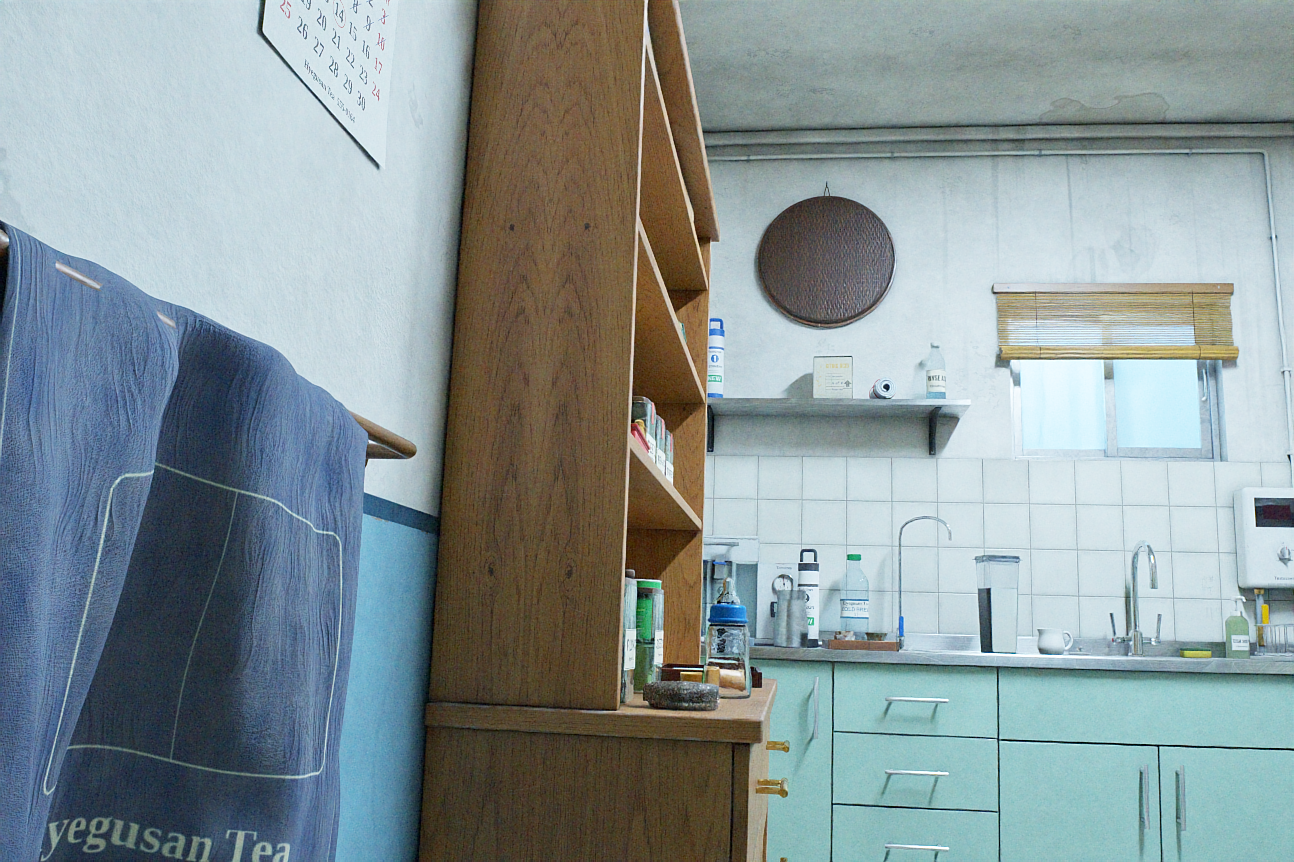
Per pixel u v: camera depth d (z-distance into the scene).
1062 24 3.118
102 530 0.549
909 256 3.741
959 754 2.902
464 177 1.408
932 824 2.877
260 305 0.873
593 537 1.285
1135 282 3.614
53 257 0.528
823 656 2.980
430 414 1.289
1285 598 3.351
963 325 3.669
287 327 0.921
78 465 0.534
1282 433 3.454
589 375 1.324
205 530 0.651
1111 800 2.824
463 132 1.401
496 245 1.374
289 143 0.918
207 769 0.645
